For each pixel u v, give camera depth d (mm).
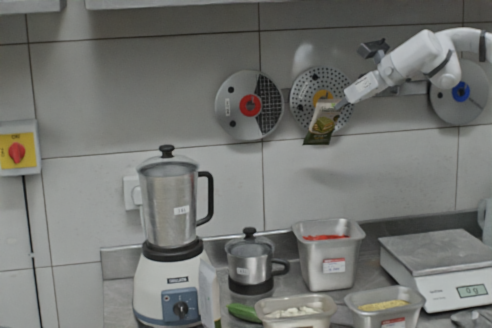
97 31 1767
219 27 1829
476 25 1978
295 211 1999
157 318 1596
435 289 1681
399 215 2072
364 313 1463
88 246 1896
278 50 1876
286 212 1994
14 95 1761
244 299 1768
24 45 1738
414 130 2018
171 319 1580
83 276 1914
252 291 1785
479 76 1998
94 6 1500
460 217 2090
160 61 1819
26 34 1732
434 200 2085
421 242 1861
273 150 1941
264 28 1854
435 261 1735
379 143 2003
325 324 1486
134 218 1905
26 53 1743
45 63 1759
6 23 1716
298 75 1905
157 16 1789
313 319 1471
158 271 1592
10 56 1737
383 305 1548
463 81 1988
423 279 1689
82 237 1887
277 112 1889
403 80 1645
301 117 1906
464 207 2113
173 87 1842
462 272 1713
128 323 1660
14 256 1860
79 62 1776
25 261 1870
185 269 1595
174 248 1596
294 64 1895
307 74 1892
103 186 1866
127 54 1797
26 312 1904
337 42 1905
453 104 1991
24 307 1900
